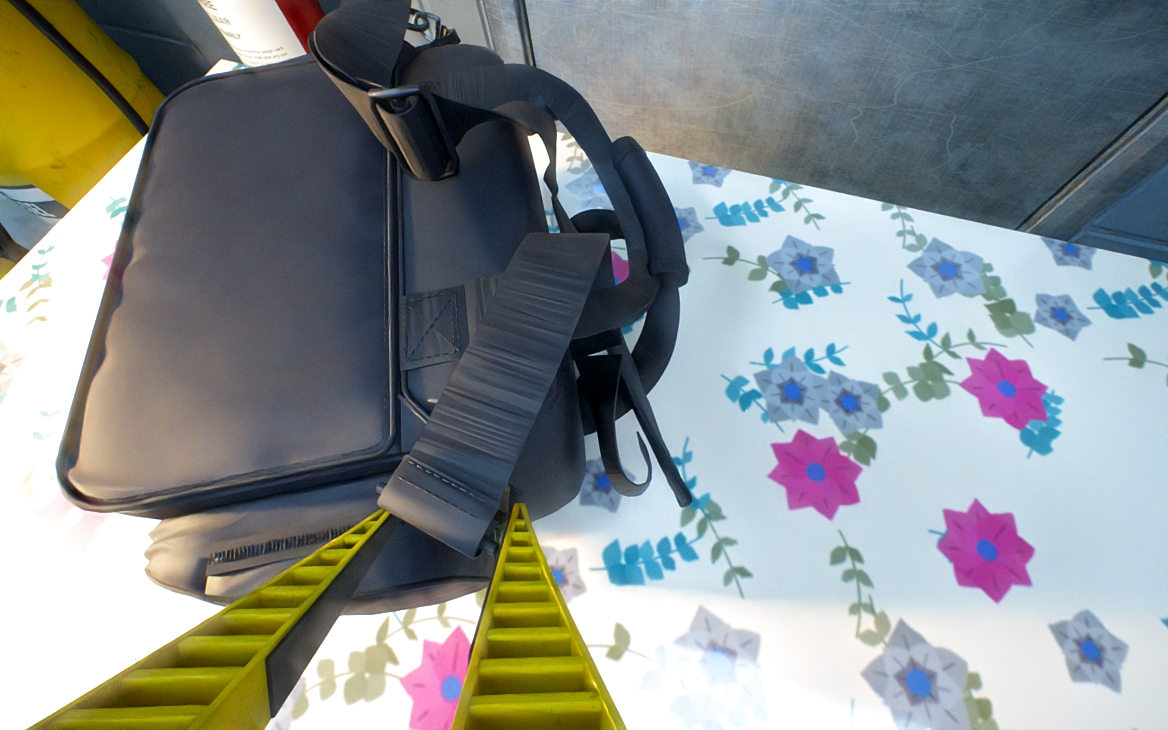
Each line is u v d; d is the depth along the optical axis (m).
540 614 0.123
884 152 0.720
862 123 0.692
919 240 0.452
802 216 0.470
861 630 0.324
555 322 0.193
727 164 0.832
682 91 0.742
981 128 0.645
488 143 0.265
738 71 0.686
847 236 0.457
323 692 0.323
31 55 0.773
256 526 0.203
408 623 0.338
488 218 0.242
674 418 0.391
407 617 0.340
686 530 0.355
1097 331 0.406
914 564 0.339
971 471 0.363
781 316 0.425
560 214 0.302
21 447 0.406
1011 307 0.419
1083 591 0.328
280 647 0.108
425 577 0.196
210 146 0.272
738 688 0.314
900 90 0.637
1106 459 0.363
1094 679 0.307
